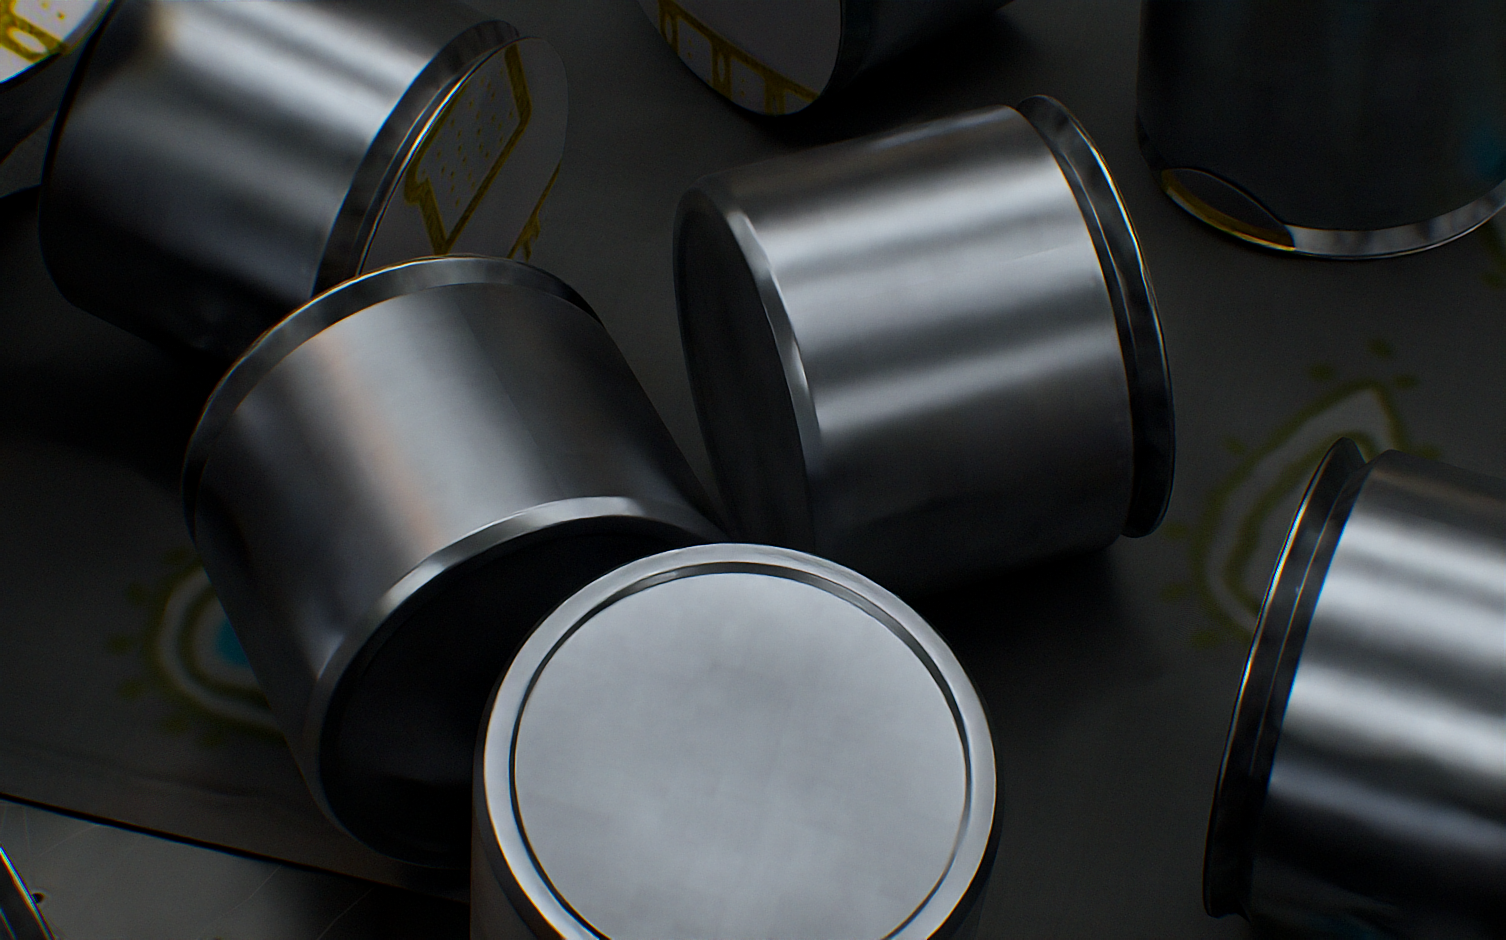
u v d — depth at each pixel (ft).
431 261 1.713
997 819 1.536
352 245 1.792
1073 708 1.801
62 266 1.859
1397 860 1.569
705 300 1.822
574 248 2.024
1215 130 1.986
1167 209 2.039
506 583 1.624
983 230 1.729
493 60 1.820
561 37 2.144
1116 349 1.730
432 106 1.798
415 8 1.836
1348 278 2.000
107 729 1.800
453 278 1.717
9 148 1.909
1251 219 2.002
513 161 1.894
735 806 1.531
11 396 1.954
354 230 1.790
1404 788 1.559
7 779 1.780
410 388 1.658
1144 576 1.858
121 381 1.960
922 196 1.738
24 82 1.783
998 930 1.712
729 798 1.533
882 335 1.707
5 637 1.841
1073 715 1.798
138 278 1.836
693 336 1.863
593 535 1.626
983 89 2.108
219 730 1.799
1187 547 1.870
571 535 1.618
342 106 1.793
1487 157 1.993
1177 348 1.966
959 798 1.539
